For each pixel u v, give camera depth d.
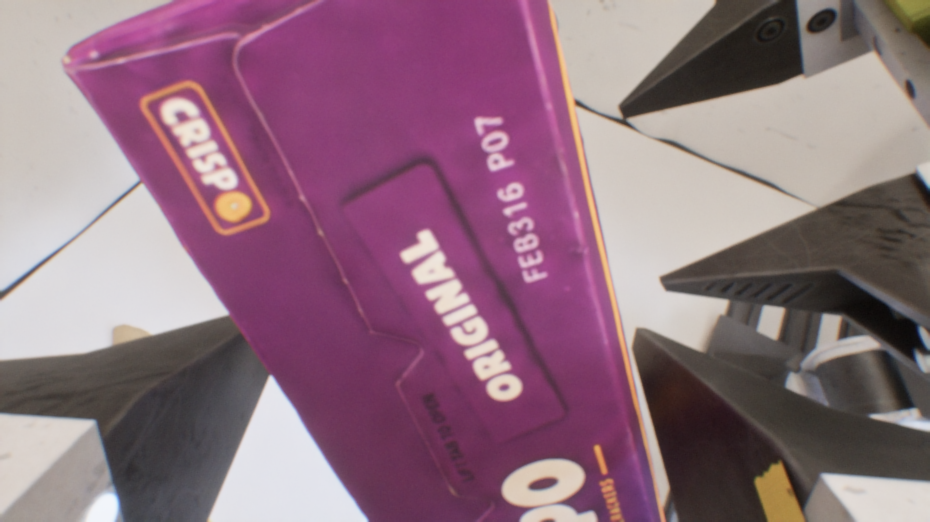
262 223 0.078
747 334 0.566
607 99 0.758
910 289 0.105
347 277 0.082
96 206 0.625
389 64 0.068
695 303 0.623
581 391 0.096
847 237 0.117
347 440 0.098
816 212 0.124
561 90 0.075
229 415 0.090
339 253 0.080
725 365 0.095
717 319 0.577
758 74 0.180
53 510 0.052
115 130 0.070
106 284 0.587
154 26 0.066
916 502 0.055
